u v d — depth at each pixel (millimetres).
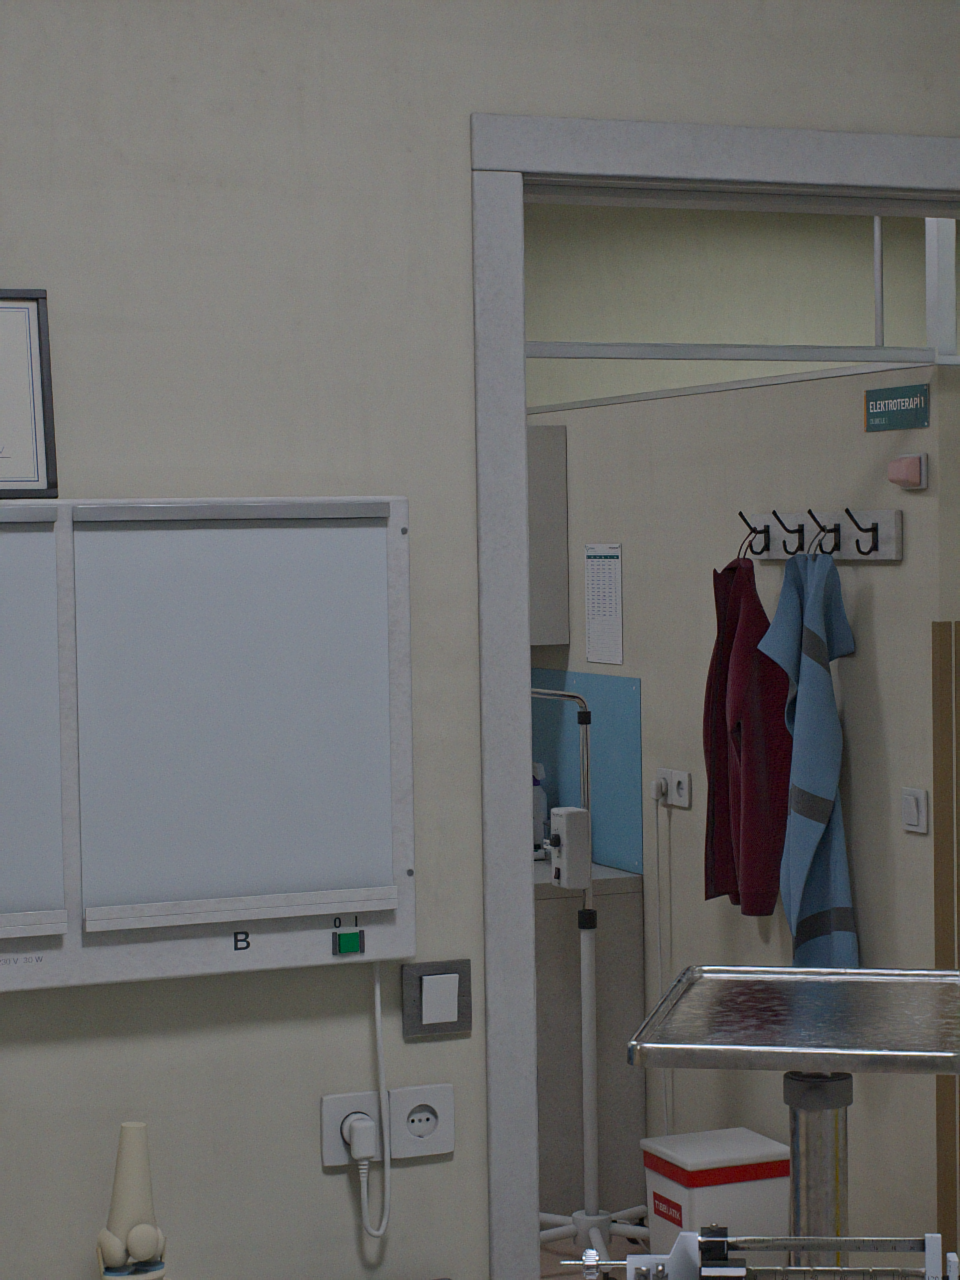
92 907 2821
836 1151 4040
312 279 2972
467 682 3061
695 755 6064
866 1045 3816
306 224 2967
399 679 2964
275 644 2903
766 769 5606
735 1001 4191
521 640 3072
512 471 3061
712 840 5674
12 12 2830
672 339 7582
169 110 2901
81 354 2871
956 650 5101
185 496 2922
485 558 3051
